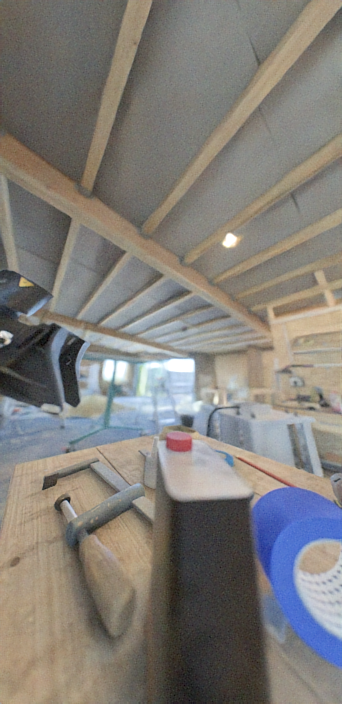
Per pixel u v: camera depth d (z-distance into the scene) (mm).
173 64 825
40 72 877
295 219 1480
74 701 115
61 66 855
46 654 134
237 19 713
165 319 3907
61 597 169
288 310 3032
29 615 155
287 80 842
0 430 2125
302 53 774
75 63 845
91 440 2138
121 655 135
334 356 1668
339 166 1127
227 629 93
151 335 5230
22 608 160
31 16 743
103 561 183
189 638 91
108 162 1221
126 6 673
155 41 777
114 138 1099
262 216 1484
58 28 763
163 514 128
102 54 820
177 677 86
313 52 768
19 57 844
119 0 702
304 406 1369
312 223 1515
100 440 2148
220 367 6016
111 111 938
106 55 822
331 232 1566
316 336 1820
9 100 984
